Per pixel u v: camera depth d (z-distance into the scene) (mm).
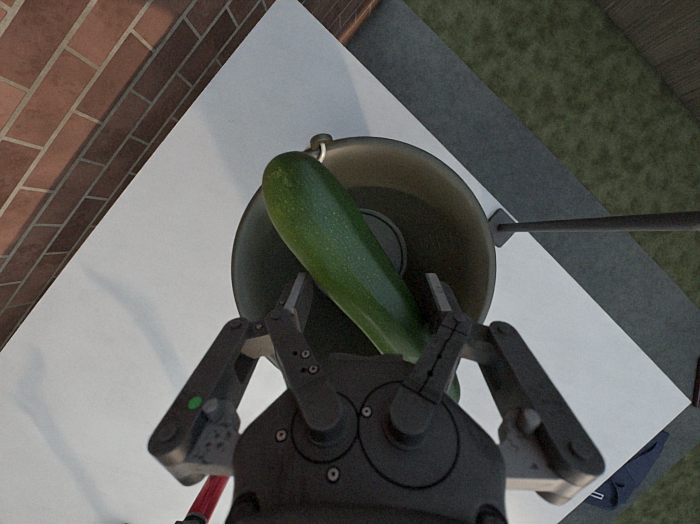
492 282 301
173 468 78
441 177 290
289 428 80
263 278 330
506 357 99
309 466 71
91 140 587
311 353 97
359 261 139
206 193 510
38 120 482
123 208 510
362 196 438
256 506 65
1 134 453
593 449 71
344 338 413
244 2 652
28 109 459
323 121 497
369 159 296
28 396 557
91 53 477
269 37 477
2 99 423
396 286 145
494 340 108
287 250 407
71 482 585
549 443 75
